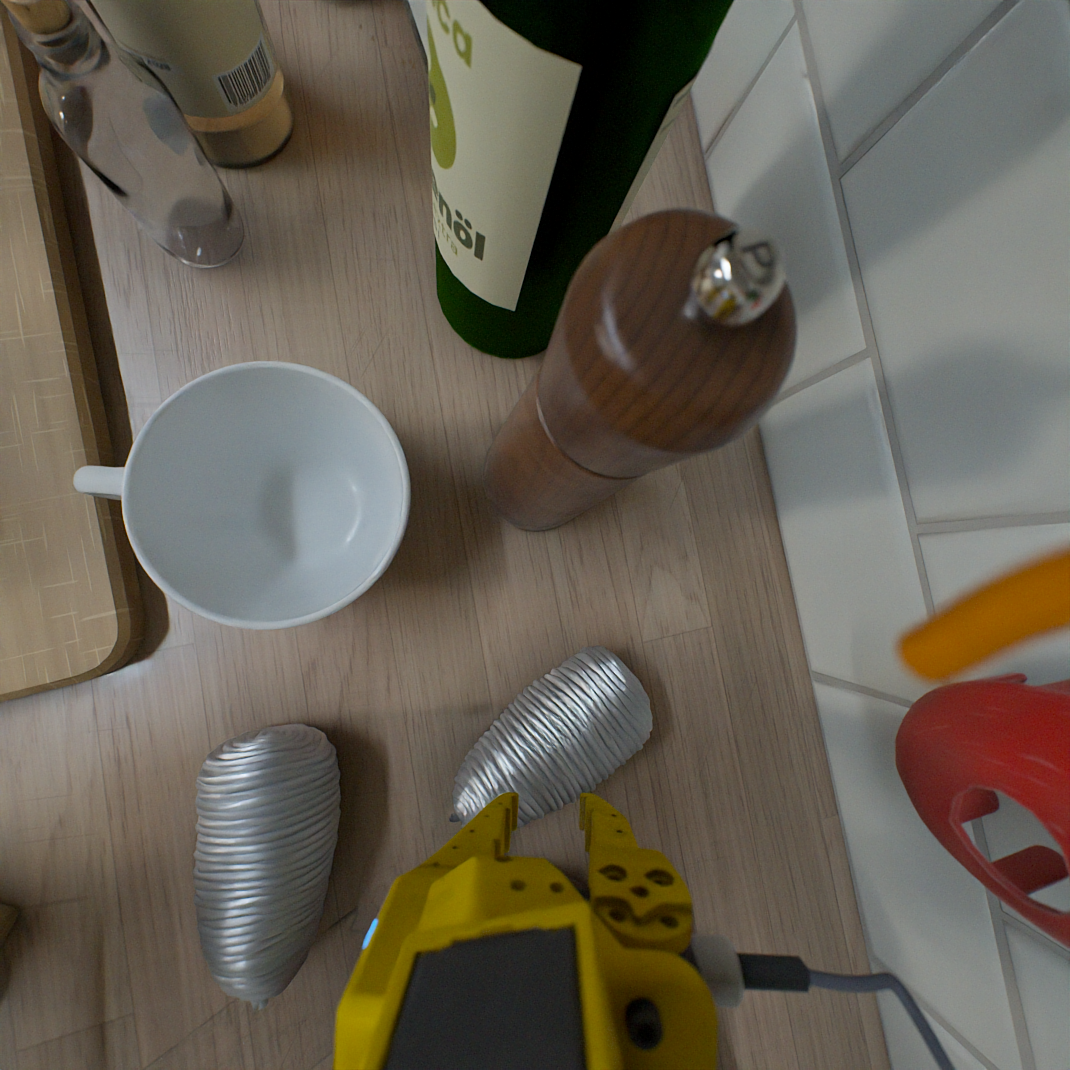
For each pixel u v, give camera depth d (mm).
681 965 80
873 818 238
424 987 65
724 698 257
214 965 173
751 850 253
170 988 200
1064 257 137
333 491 222
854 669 234
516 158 129
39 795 198
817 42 200
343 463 222
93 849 199
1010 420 156
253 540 209
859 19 182
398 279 243
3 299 196
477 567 239
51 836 197
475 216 157
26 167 202
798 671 267
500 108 118
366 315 239
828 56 196
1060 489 146
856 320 204
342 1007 80
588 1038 54
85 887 198
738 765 255
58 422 196
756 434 274
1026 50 137
